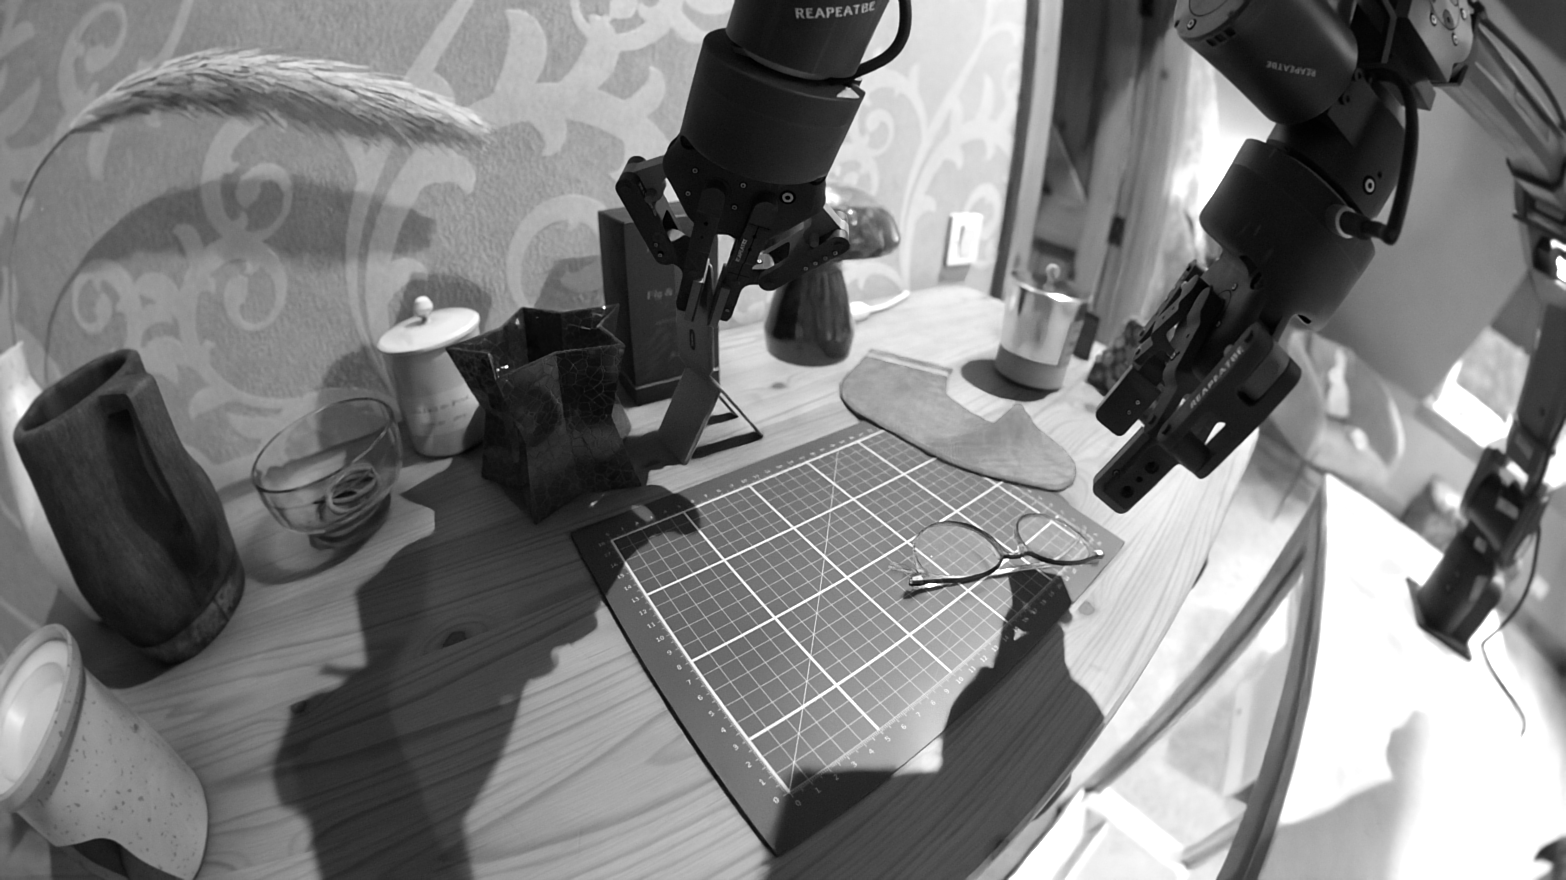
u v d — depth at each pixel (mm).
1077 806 804
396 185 342
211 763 137
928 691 231
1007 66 679
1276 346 124
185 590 174
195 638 182
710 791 191
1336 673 214
